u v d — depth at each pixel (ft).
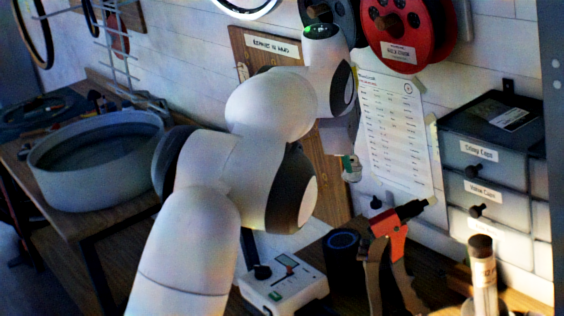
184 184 2.652
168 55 8.091
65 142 7.600
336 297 4.684
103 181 6.511
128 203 6.663
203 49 7.242
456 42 4.245
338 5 4.556
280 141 2.843
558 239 2.105
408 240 5.203
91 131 7.788
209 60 7.209
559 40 1.872
